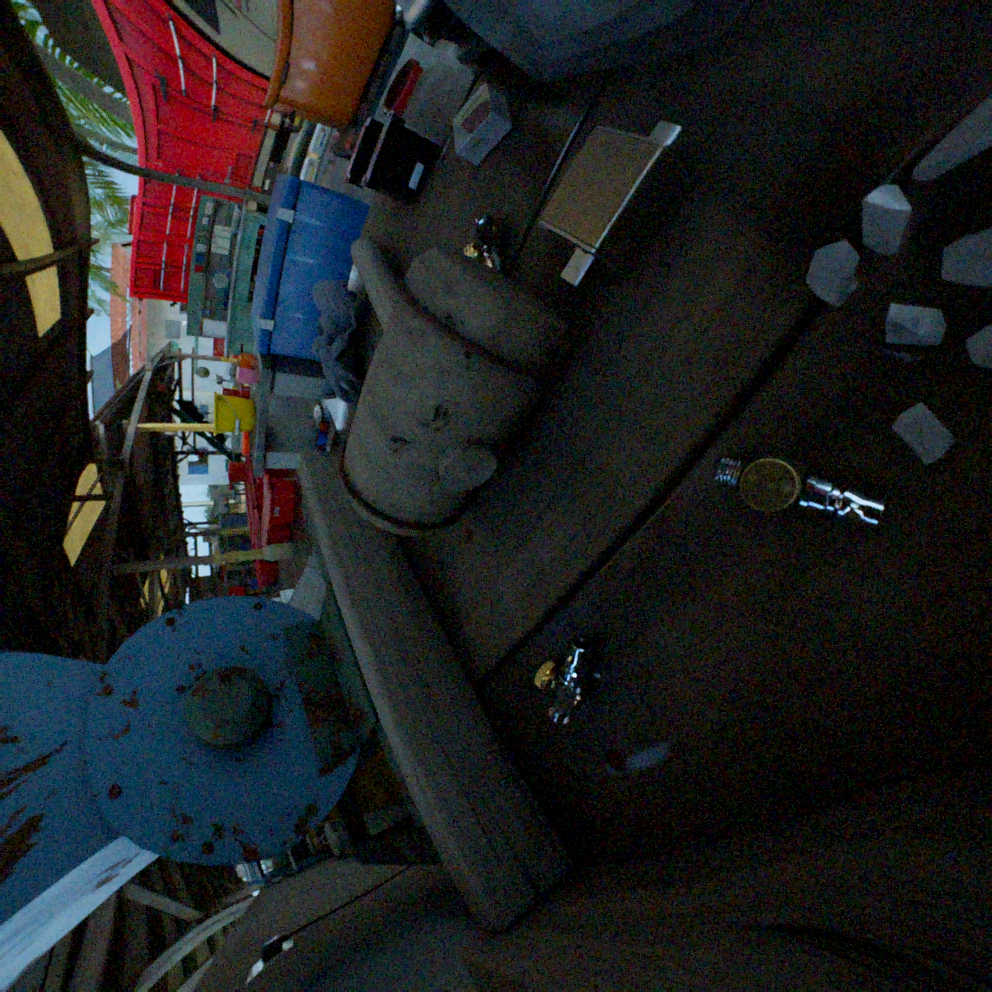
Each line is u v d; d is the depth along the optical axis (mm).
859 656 94
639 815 157
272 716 401
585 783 184
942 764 73
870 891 61
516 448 215
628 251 139
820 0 82
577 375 178
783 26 88
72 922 296
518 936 135
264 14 2862
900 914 56
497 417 158
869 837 70
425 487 181
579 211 135
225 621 459
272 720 397
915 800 70
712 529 133
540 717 210
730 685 128
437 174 269
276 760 366
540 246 191
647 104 130
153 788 276
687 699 141
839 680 99
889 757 83
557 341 143
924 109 70
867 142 77
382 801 666
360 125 1022
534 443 204
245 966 485
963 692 70
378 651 247
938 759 73
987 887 54
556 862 184
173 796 282
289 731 397
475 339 130
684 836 138
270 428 1958
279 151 4311
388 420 161
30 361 2006
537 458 202
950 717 72
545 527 200
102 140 7800
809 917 64
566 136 168
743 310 118
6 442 1818
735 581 127
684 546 142
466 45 190
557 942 115
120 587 5936
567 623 191
